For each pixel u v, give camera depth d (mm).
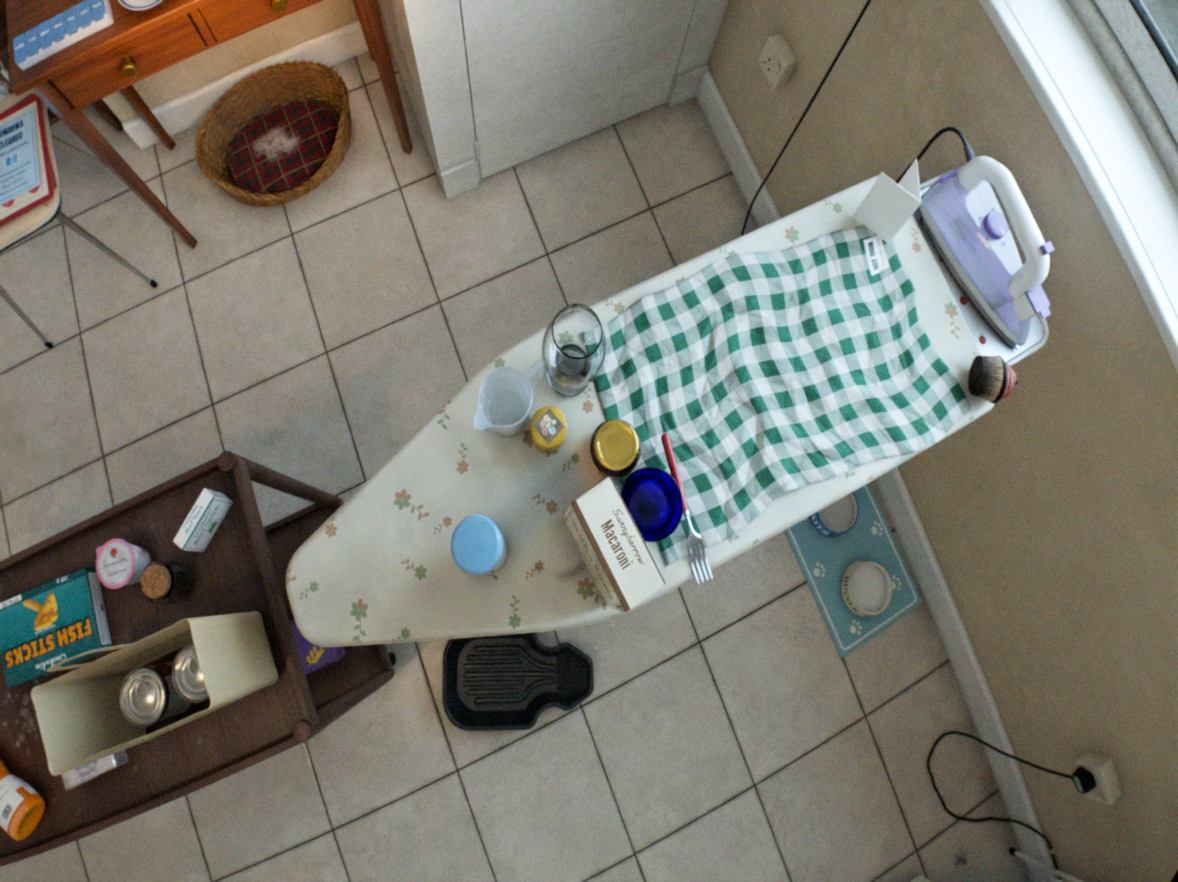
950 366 993
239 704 1003
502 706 1691
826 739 1697
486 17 1455
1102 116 950
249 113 2006
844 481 947
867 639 1756
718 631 1755
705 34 1871
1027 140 1049
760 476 941
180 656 916
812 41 1511
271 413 1846
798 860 1624
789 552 1808
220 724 994
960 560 1605
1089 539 1174
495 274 1964
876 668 1742
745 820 1645
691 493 934
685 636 1748
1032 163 1055
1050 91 954
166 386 1852
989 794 1669
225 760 982
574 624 895
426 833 1614
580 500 739
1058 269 1073
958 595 1655
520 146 1962
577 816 1637
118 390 1843
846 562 1802
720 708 1709
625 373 970
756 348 986
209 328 1896
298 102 2009
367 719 1672
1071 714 1341
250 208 1987
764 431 951
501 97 1725
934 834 1643
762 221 1995
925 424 969
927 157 1293
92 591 1005
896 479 1756
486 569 696
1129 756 1182
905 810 1657
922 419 971
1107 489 1101
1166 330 876
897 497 1774
